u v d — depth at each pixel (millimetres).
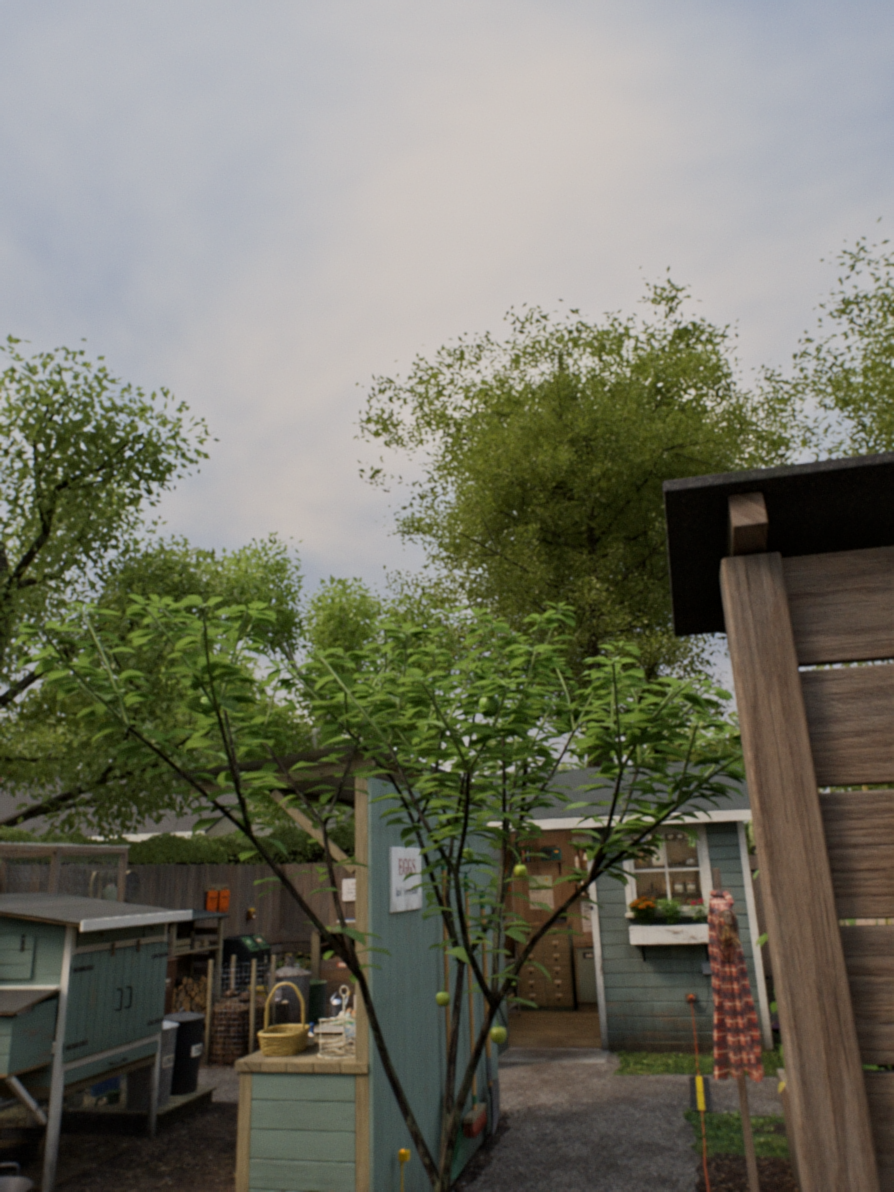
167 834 13143
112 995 5531
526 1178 4798
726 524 1114
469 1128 4889
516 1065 7586
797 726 993
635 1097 6397
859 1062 887
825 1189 864
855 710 1001
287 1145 3696
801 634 1040
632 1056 7784
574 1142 5391
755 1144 5211
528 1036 8854
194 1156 5393
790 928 936
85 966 5311
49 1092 5013
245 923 11956
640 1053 7832
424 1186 4189
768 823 971
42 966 5243
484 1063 5597
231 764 1898
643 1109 6075
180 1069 6472
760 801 980
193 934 9981
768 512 1090
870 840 960
